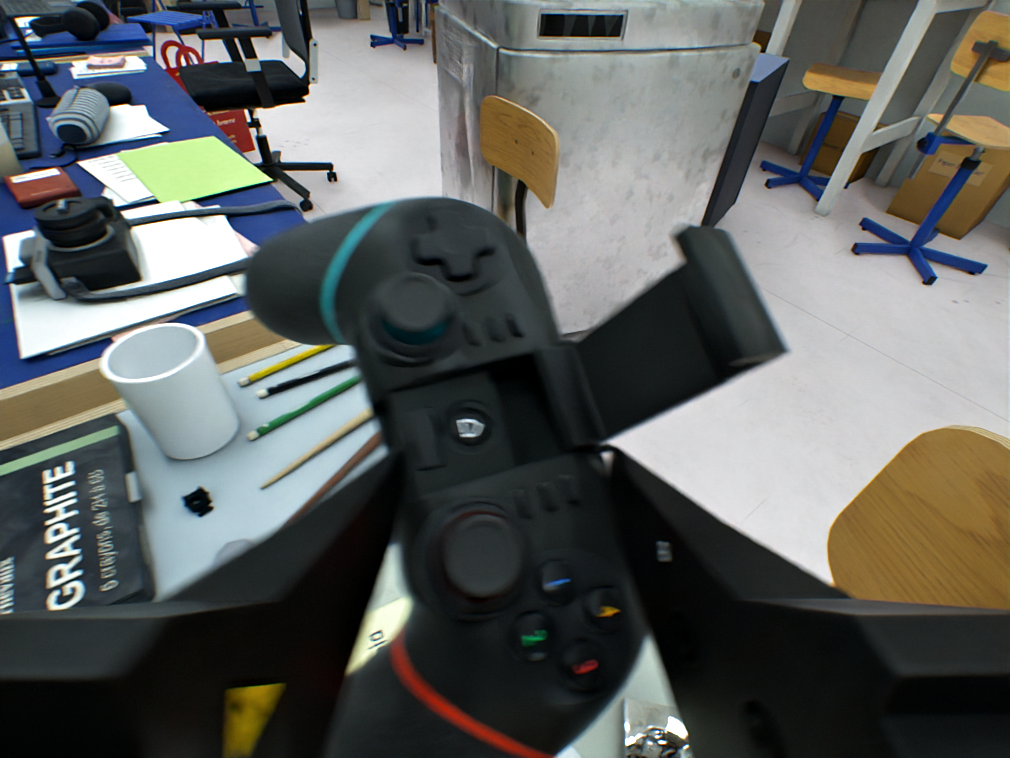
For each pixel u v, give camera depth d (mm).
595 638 108
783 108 2871
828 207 2581
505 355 130
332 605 86
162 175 840
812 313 1980
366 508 98
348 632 93
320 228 147
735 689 71
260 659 66
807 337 1866
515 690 103
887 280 2190
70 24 1370
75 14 1362
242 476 434
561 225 1446
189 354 442
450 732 106
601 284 1646
